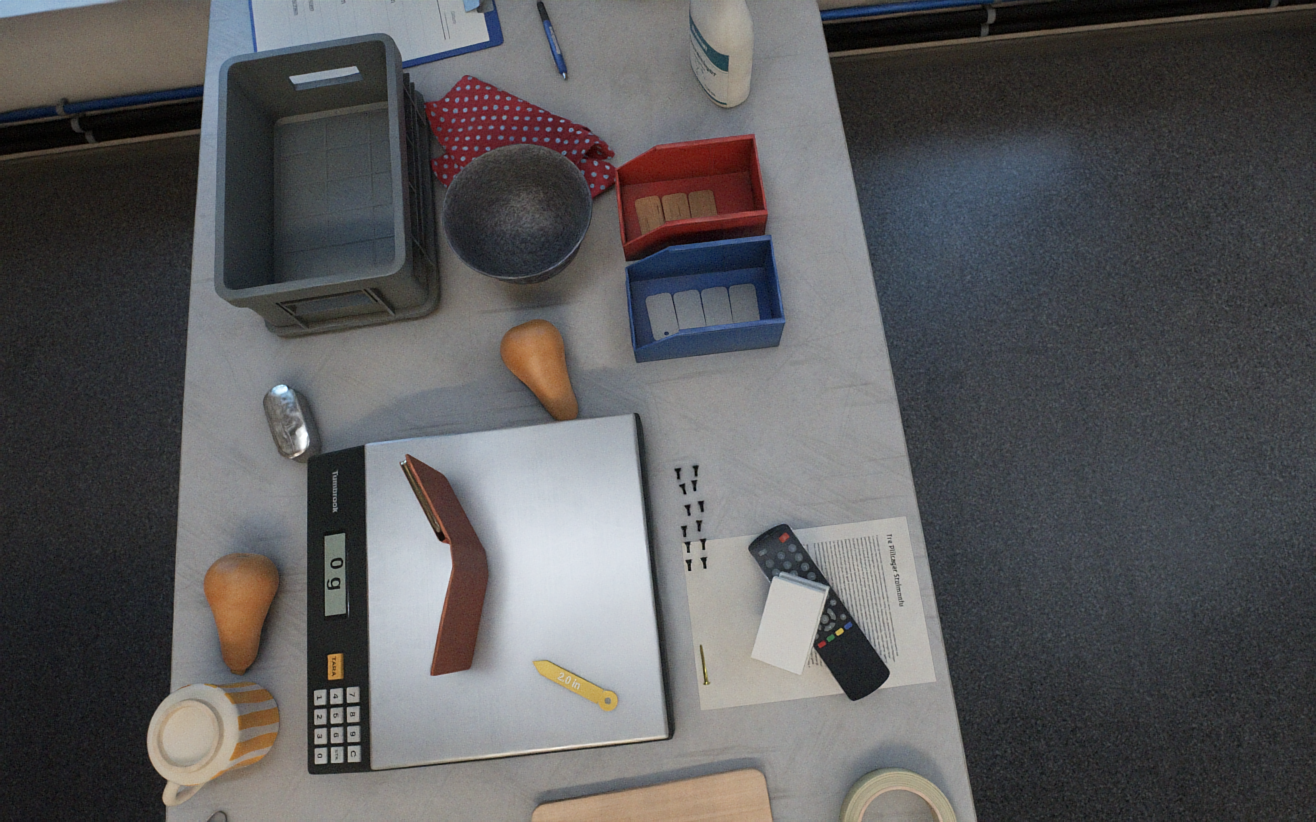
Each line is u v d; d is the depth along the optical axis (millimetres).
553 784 771
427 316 907
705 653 801
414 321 906
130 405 1780
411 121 893
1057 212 1851
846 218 927
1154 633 1593
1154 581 1621
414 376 888
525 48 1002
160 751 705
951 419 1724
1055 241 1831
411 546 767
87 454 1751
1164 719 1549
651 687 727
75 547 1695
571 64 994
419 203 883
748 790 754
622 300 906
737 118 967
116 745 1583
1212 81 1937
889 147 1907
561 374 844
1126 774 1524
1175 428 1706
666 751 777
